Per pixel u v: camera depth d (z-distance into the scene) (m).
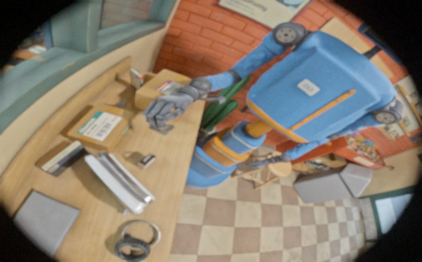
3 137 0.189
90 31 0.269
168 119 0.323
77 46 0.298
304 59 0.405
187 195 1.248
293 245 1.265
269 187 1.627
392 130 1.399
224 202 1.329
